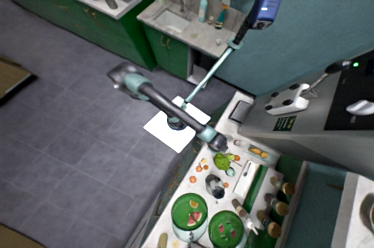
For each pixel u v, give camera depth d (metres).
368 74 0.258
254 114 0.641
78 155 1.362
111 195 1.303
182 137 0.680
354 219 0.283
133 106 1.574
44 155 1.325
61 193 1.257
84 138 1.413
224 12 0.850
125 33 1.034
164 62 1.450
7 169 1.256
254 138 0.617
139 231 0.927
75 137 1.404
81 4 0.935
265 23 0.233
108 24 1.025
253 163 0.696
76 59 1.646
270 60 1.096
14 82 1.352
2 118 1.367
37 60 1.581
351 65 0.307
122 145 1.441
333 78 0.333
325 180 0.482
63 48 1.665
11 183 1.231
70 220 1.211
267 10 0.216
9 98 1.428
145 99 0.241
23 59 1.563
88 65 1.645
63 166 1.319
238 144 0.716
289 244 0.461
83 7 0.960
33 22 1.711
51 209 1.215
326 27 0.713
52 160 1.321
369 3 0.565
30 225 1.167
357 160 0.299
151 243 0.555
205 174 0.657
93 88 1.573
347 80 0.292
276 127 0.419
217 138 0.210
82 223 1.216
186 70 1.382
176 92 1.694
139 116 1.551
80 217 1.226
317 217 0.439
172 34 0.919
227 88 1.806
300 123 0.339
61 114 1.450
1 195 1.198
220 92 1.776
